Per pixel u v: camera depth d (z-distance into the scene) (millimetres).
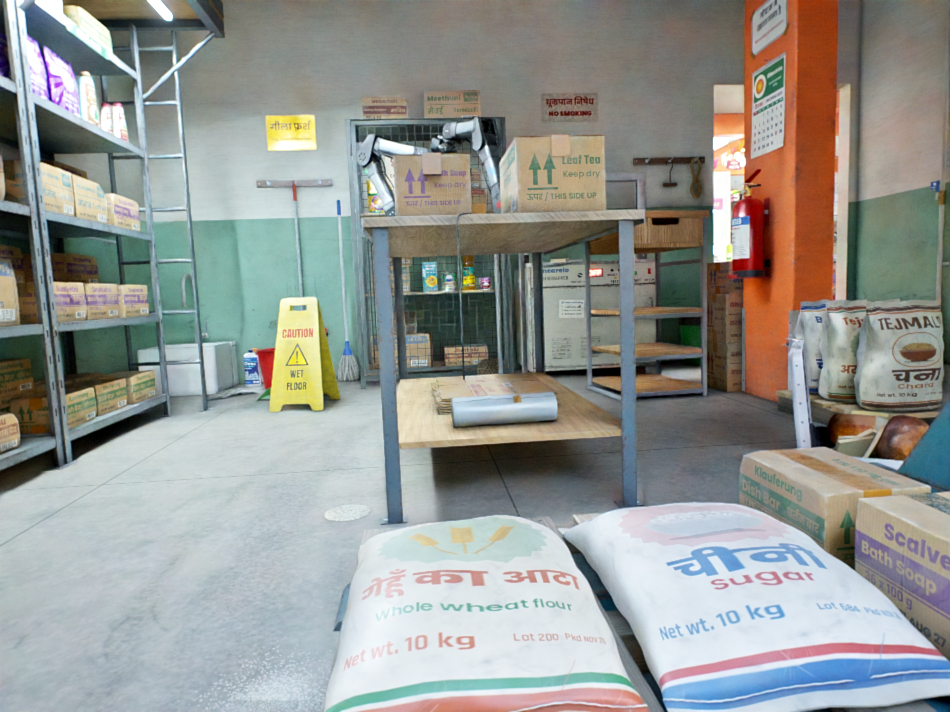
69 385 2758
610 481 1909
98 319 2756
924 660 722
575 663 704
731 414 2807
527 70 4516
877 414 2033
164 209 3320
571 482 1914
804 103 2773
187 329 4478
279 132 4397
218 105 4348
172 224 4398
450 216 1540
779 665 708
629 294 1621
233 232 4441
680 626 747
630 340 1633
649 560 861
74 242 3432
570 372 4433
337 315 4565
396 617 745
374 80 4427
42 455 2548
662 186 4690
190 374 4026
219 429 2929
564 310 4079
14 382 2520
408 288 4174
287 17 4333
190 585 1317
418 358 4168
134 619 1184
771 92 2948
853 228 4861
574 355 4115
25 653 1081
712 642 728
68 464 2372
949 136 3984
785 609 751
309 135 4417
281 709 906
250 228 4449
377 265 1555
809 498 1034
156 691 960
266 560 1429
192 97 4328
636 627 797
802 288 2858
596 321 4106
